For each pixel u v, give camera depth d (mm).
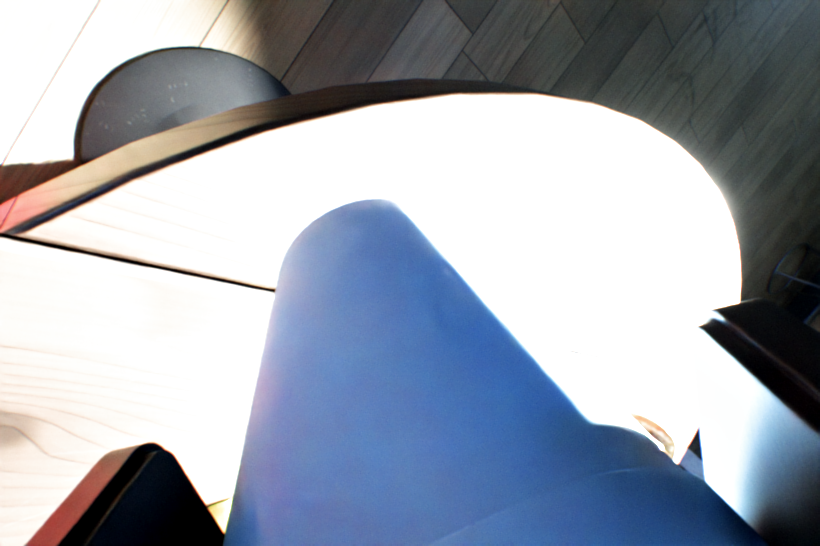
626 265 269
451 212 188
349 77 1189
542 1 1356
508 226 207
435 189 179
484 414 51
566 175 210
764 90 2109
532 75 1459
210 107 1046
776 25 1934
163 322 151
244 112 155
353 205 112
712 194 278
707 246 305
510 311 71
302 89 1147
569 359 63
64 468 157
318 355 70
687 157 249
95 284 136
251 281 160
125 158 140
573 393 53
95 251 132
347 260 90
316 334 74
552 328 262
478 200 192
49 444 151
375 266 84
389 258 85
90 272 133
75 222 126
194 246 145
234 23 1017
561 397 52
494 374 55
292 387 67
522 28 1365
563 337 271
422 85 175
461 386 55
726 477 52
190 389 167
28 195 141
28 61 885
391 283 78
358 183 162
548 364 58
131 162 135
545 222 218
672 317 328
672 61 1734
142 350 152
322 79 1159
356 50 1167
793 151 2502
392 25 1181
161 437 170
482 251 207
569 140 201
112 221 130
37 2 855
